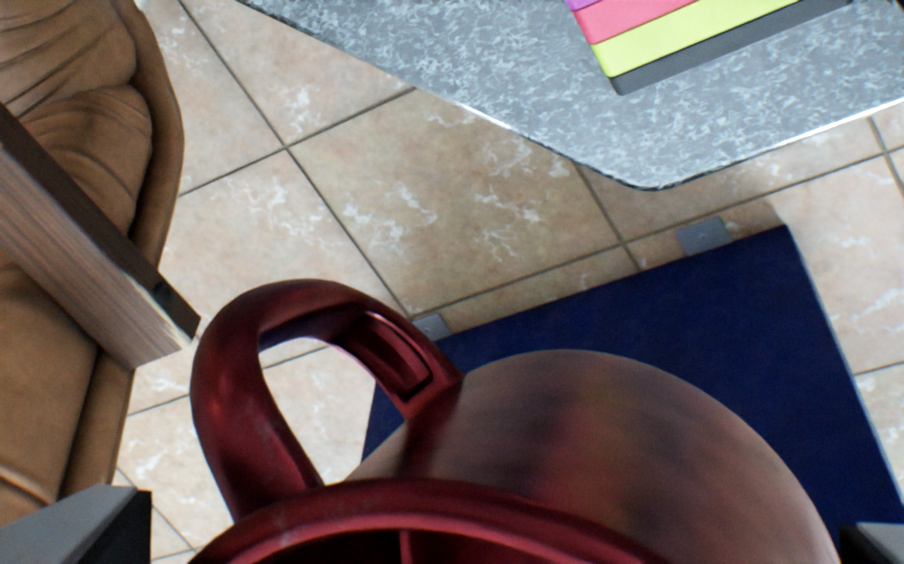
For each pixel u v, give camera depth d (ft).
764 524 0.368
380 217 4.162
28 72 2.289
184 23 3.870
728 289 3.675
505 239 4.097
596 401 0.421
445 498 0.288
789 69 0.976
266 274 4.440
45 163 1.762
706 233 3.885
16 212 1.762
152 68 2.641
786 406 3.100
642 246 3.988
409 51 1.045
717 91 1.002
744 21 0.869
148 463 5.261
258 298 0.426
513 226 4.057
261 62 3.893
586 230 4.000
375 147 3.991
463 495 0.287
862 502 2.702
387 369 0.526
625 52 0.904
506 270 4.176
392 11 1.026
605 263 4.063
